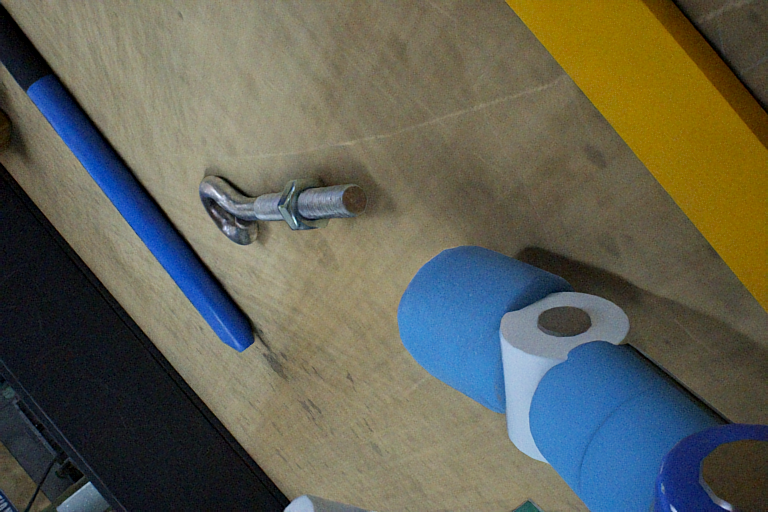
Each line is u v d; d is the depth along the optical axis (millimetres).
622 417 87
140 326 411
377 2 118
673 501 73
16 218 416
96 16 201
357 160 150
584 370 94
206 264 260
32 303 403
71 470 4881
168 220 261
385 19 119
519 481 184
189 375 394
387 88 129
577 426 90
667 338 116
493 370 107
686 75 82
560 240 120
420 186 139
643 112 89
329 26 130
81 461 616
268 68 153
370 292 181
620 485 83
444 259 120
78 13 209
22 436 6313
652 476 80
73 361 399
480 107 115
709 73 81
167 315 348
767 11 76
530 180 117
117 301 416
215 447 403
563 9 89
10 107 331
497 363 106
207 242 245
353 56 131
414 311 118
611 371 92
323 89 143
